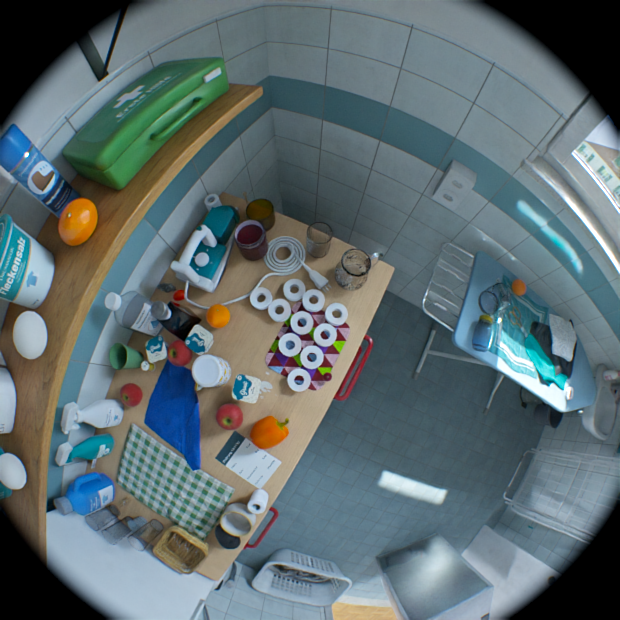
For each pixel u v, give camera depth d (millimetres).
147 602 284
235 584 1016
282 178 1169
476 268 828
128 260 579
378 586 1236
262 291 734
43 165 171
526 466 1443
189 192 675
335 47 436
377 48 394
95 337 559
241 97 322
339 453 1509
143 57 236
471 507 1393
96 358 587
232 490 627
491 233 807
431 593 711
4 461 142
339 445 1520
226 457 654
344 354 720
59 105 164
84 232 240
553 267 702
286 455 660
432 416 1560
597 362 846
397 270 1446
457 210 821
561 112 241
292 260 766
